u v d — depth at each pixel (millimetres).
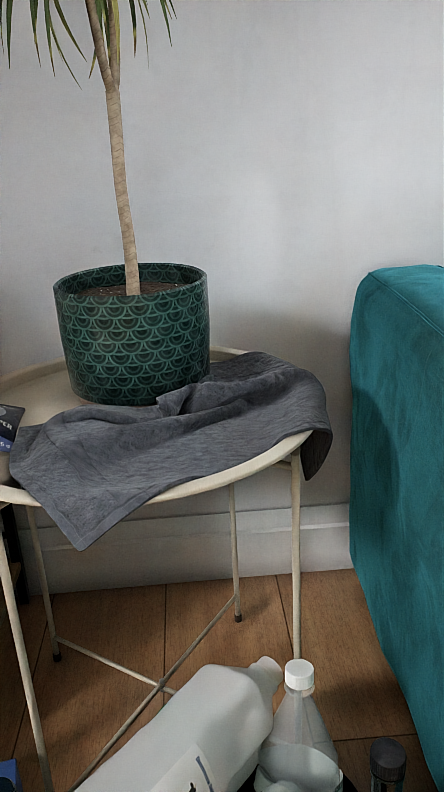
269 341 1180
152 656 1165
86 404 840
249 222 1098
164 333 808
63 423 786
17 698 1097
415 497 801
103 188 1063
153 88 1013
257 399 847
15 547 1257
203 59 1003
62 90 1007
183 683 1106
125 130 1033
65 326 832
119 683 1114
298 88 1026
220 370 988
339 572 1349
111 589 1337
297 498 762
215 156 1056
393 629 953
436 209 1110
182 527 1302
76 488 653
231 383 820
